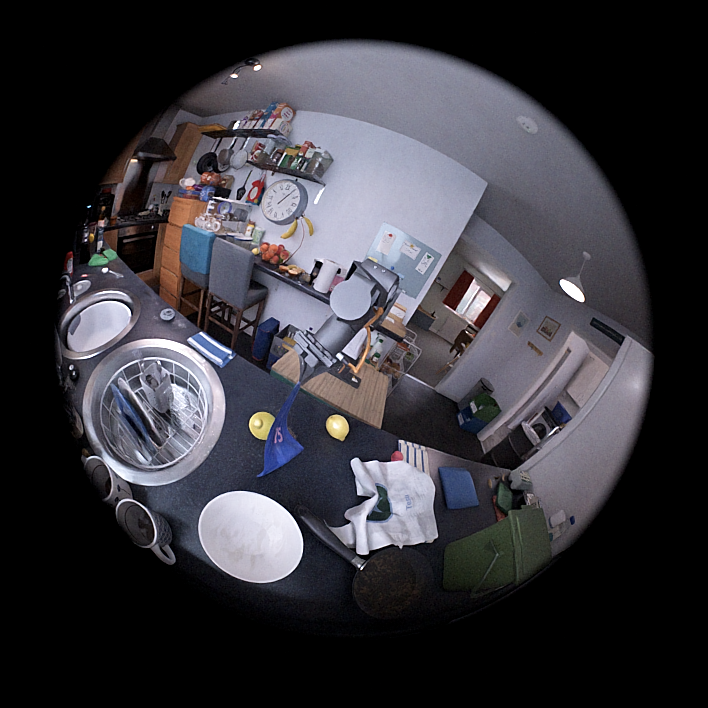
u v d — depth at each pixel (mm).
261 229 1473
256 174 1315
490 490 517
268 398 512
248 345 1902
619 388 279
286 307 1847
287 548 185
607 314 892
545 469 520
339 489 383
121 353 294
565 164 291
